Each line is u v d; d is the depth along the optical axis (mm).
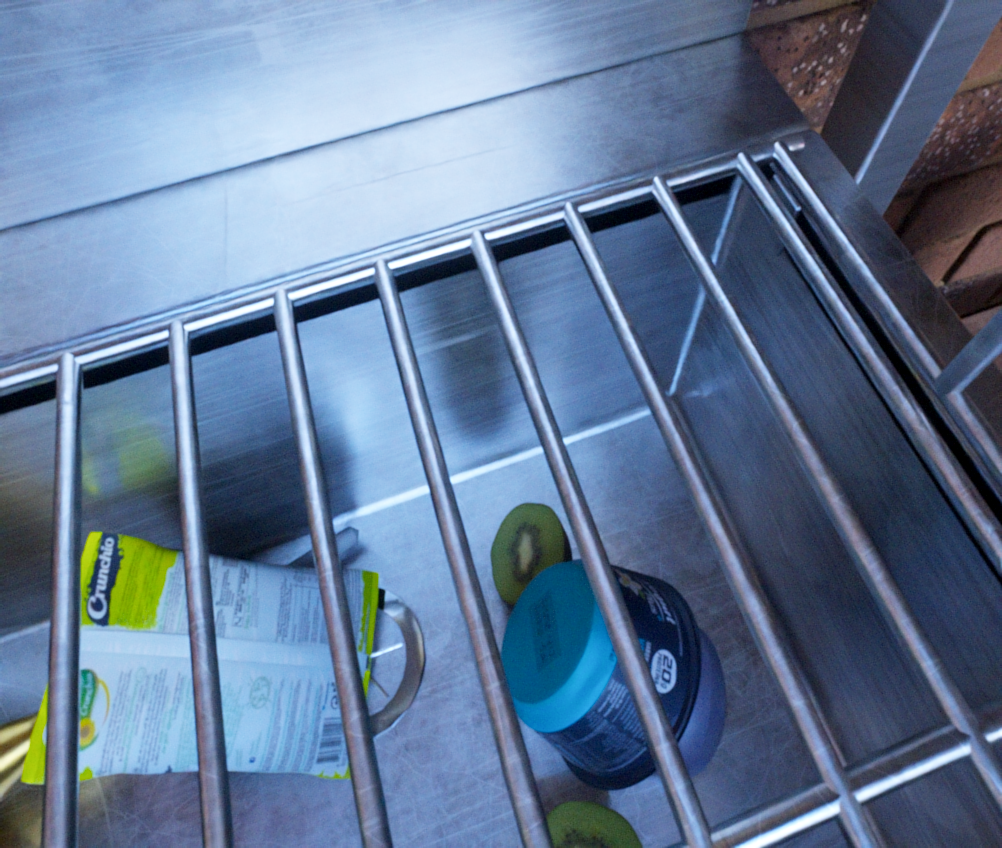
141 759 313
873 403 261
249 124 274
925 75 294
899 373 243
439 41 274
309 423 220
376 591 401
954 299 723
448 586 414
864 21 365
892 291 238
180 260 265
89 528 350
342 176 285
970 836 275
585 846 321
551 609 326
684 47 320
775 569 384
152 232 273
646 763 307
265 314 248
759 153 274
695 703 305
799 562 354
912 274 252
